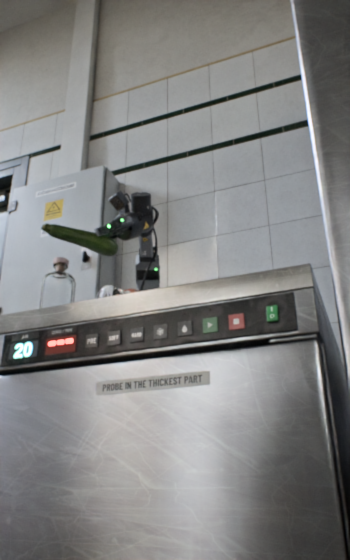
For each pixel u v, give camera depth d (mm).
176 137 2184
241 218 1904
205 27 2393
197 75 2280
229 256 1860
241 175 1979
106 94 2475
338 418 825
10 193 2444
